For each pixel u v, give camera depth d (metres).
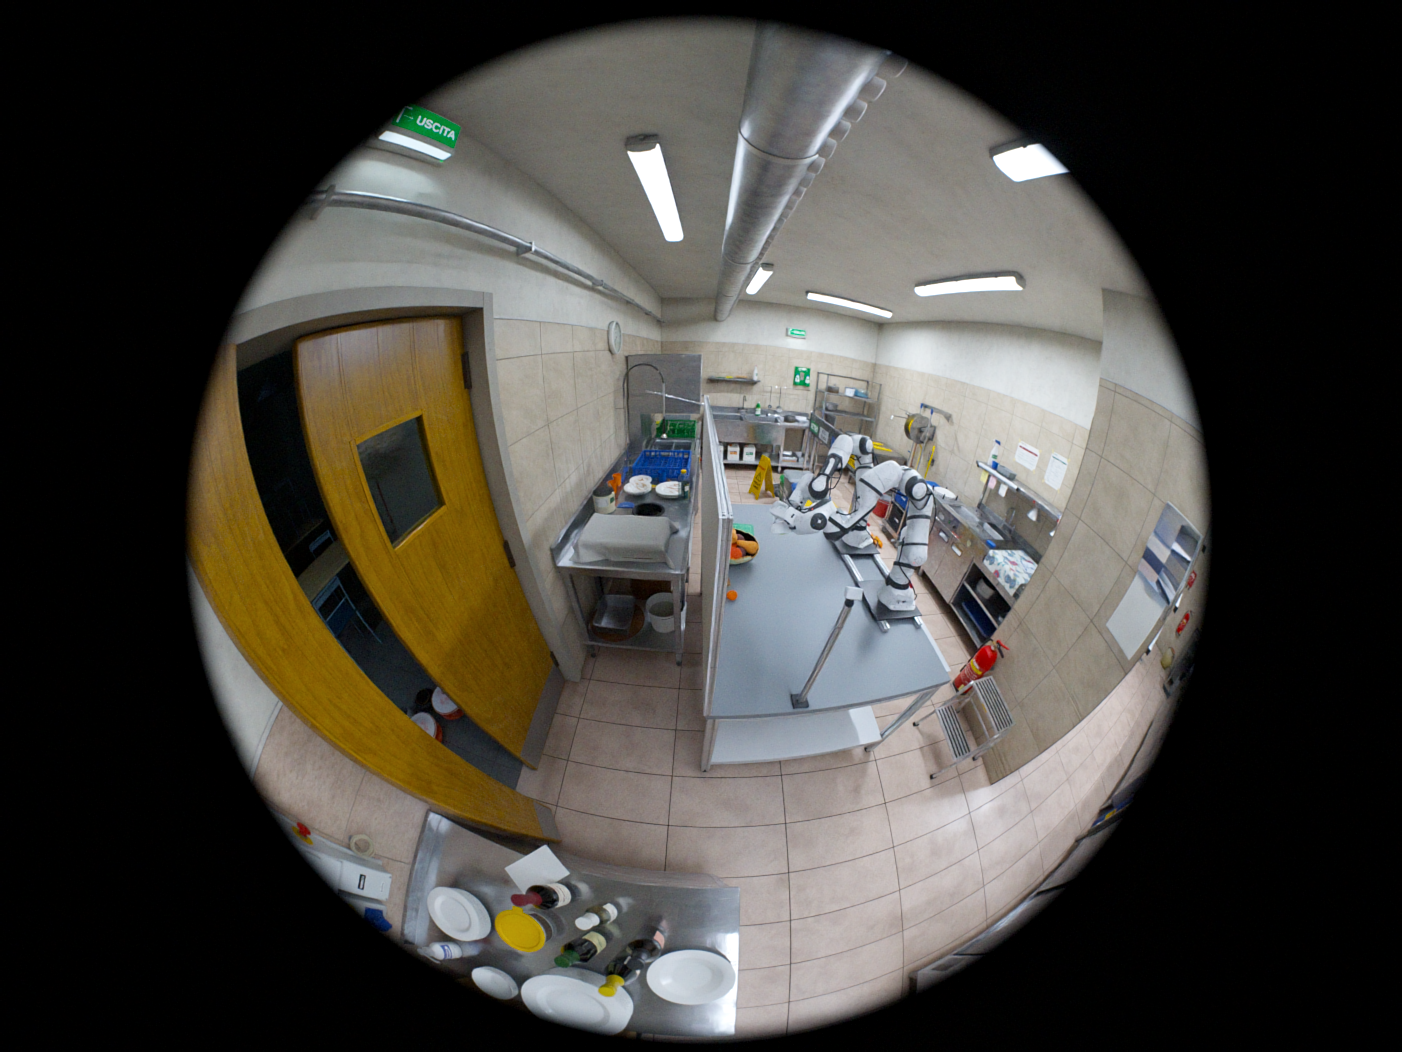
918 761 1.306
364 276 0.258
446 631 0.857
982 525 2.242
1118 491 0.500
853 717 1.480
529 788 1.211
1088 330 0.620
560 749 1.474
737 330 4.612
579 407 1.853
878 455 4.021
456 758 0.621
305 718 0.146
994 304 1.381
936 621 2.347
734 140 0.543
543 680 1.589
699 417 5.462
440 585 0.849
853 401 5.116
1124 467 0.441
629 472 2.843
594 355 1.969
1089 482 0.706
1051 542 1.009
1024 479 1.862
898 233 1.043
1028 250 0.462
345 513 0.448
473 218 0.510
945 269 1.251
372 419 0.503
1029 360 1.507
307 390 0.256
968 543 2.098
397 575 0.647
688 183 0.924
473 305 0.705
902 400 3.998
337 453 0.400
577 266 1.399
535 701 1.460
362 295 0.277
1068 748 0.783
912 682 1.012
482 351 0.849
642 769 1.434
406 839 0.284
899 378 3.987
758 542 1.900
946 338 2.697
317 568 1.448
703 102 0.316
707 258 2.261
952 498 2.604
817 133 0.245
